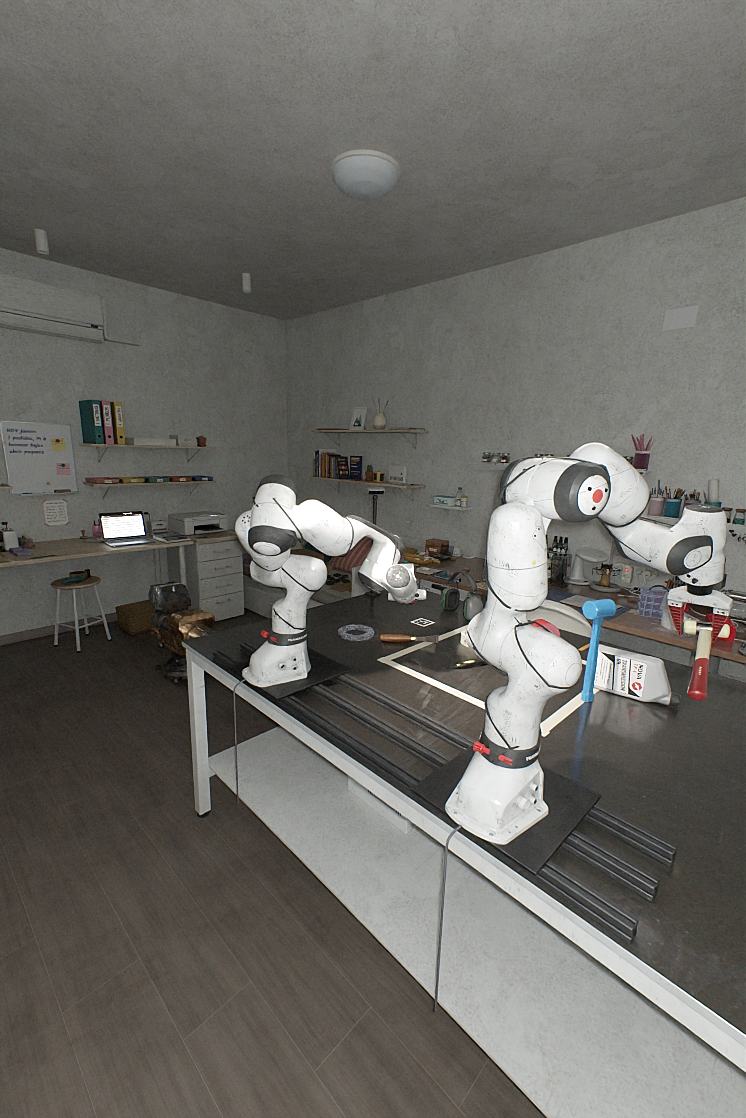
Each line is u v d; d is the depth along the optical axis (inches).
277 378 196.68
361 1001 55.76
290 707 56.35
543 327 124.43
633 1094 41.51
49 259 138.03
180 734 104.33
